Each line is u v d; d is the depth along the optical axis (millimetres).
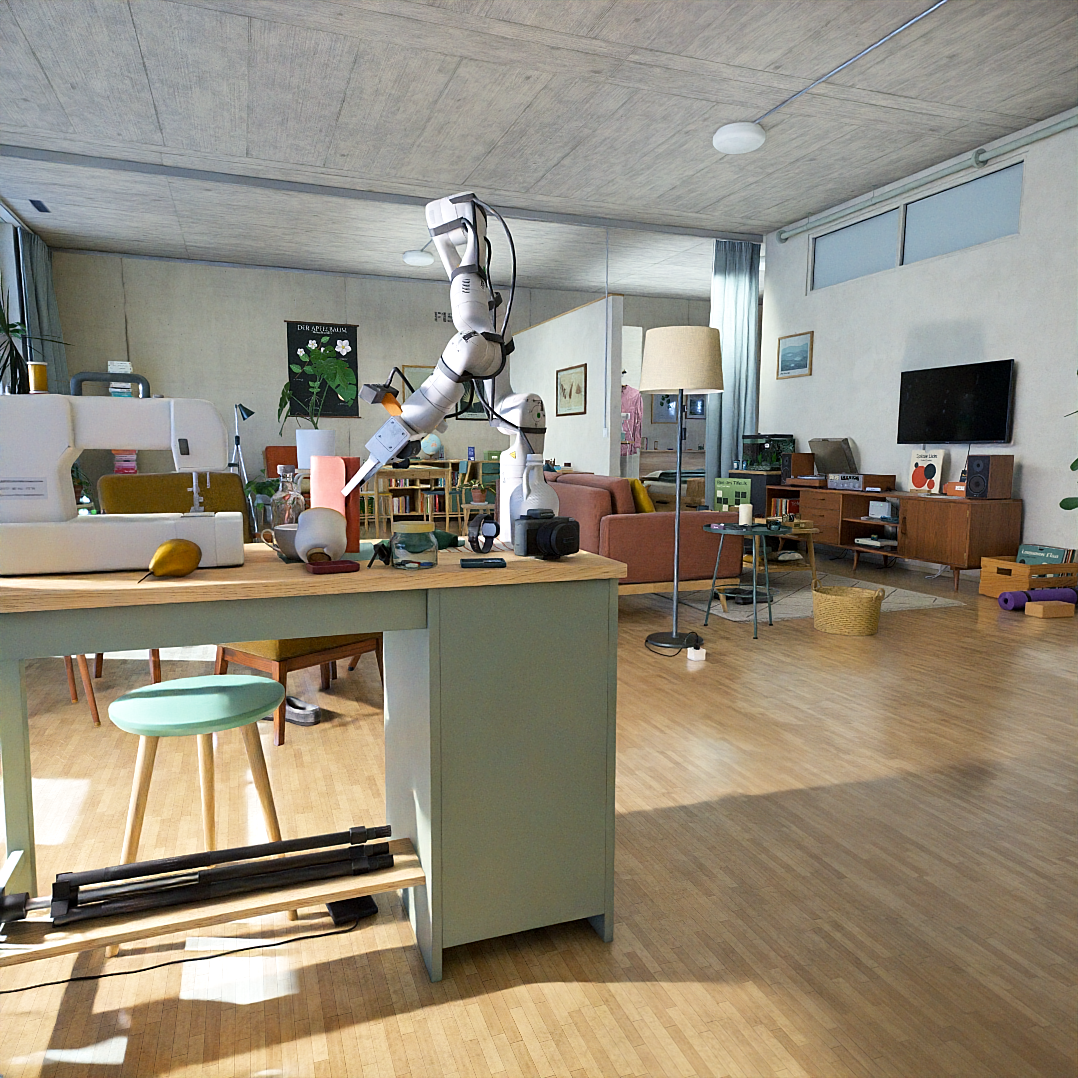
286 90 4910
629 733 2725
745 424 8245
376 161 6085
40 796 2237
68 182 6702
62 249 8905
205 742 1751
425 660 1423
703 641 3984
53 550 1316
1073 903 1746
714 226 7795
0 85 4939
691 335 3679
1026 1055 1313
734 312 8092
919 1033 1354
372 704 3018
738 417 8242
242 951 1554
